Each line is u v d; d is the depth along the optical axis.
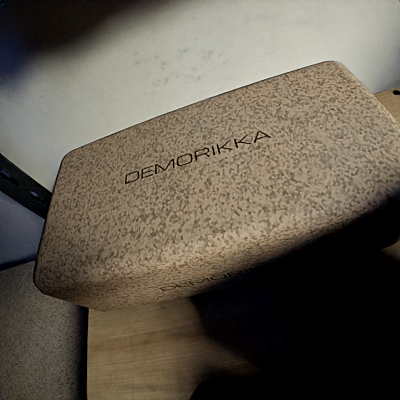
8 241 0.421
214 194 0.128
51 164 0.300
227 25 0.207
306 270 0.165
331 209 0.107
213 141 0.148
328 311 0.147
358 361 0.127
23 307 0.345
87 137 0.278
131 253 0.125
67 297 0.146
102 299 0.156
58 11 0.174
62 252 0.140
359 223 0.110
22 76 0.209
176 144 0.158
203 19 0.200
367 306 0.141
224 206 0.122
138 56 0.217
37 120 0.248
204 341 0.161
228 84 0.254
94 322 0.191
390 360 0.122
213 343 0.158
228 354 0.152
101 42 0.201
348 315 0.142
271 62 0.241
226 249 0.117
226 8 0.195
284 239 0.113
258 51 0.230
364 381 0.121
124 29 0.196
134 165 0.160
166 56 0.221
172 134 0.164
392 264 0.148
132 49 0.211
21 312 0.341
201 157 0.144
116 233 0.134
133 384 0.158
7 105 0.227
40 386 0.271
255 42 0.222
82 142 0.283
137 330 0.178
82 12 0.179
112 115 0.262
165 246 0.121
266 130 0.140
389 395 0.113
